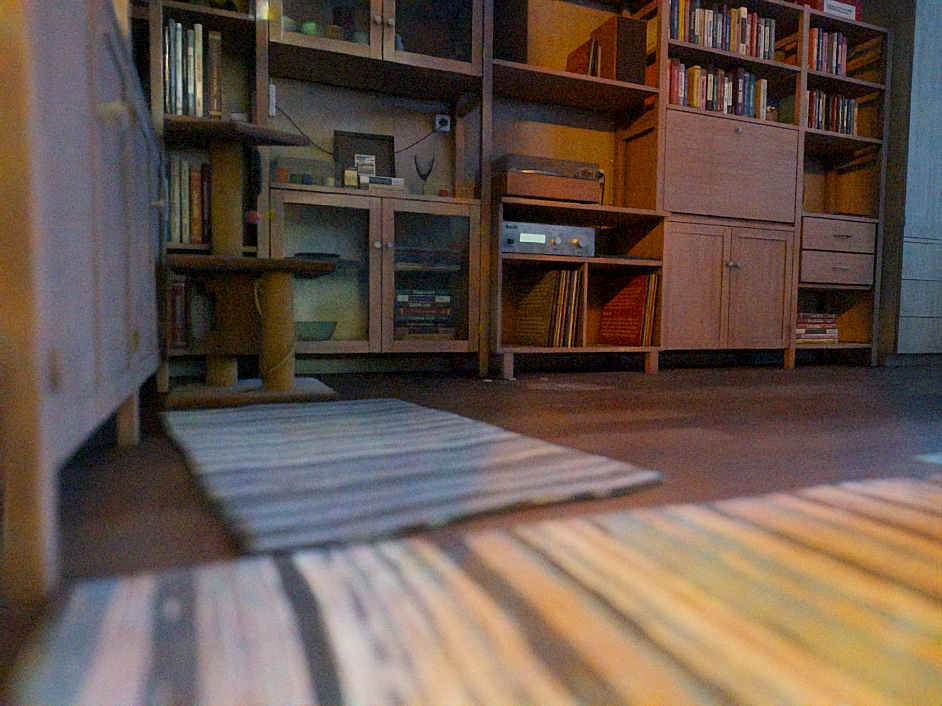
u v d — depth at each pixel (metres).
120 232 1.016
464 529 0.720
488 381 2.320
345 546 0.656
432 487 0.863
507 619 0.488
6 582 0.515
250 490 0.830
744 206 2.975
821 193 3.604
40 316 0.516
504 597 0.524
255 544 0.637
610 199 3.070
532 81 2.641
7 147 0.497
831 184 3.572
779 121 3.241
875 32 3.257
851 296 3.566
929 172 3.349
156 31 1.845
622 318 2.849
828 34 3.287
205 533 0.696
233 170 1.810
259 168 1.830
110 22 0.909
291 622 0.478
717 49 2.859
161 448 1.129
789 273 3.106
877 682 0.407
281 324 1.699
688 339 2.904
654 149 2.789
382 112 2.637
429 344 2.431
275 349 1.698
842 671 0.420
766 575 0.581
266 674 0.411
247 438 1.187
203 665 0.418
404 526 0.696
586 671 0.418
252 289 1.751
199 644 0.444
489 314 2.514
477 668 0.423
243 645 0.445
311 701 0.385
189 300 1.790
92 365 0.768
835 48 3.188
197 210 2.127
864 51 3.479
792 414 1.626
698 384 2.344
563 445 1.197
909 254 3.321
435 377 2.485
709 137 2.873
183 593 0.523
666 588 0.549
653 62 2.972
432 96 2.664
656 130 2.775
